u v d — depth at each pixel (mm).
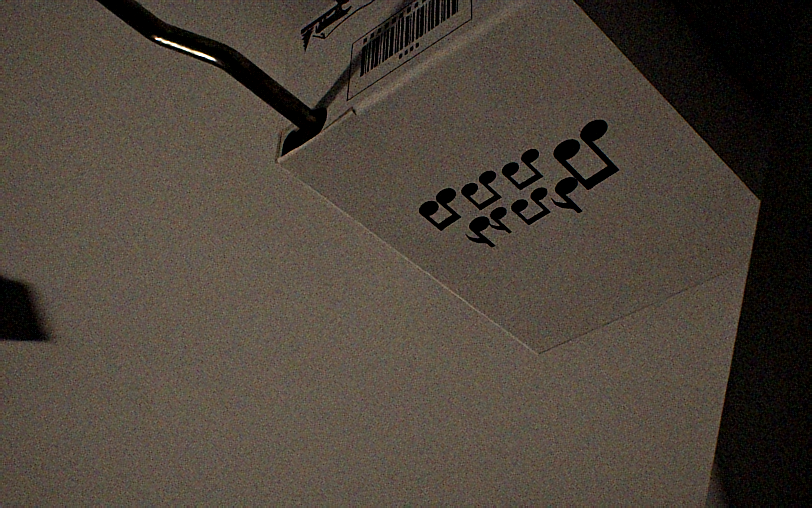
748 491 84
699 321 188
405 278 181
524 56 113
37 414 219
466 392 208
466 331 192
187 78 148
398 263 178
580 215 132
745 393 85
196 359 202
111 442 227
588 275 141
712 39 140
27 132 157
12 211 171
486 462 228
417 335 194
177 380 207
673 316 187
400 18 123
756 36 140
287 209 169
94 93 151
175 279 183
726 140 129
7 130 157
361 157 125
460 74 115
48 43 144
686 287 142
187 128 156
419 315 189
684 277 141
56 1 139
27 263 181
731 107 137
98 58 146
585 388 205
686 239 135
